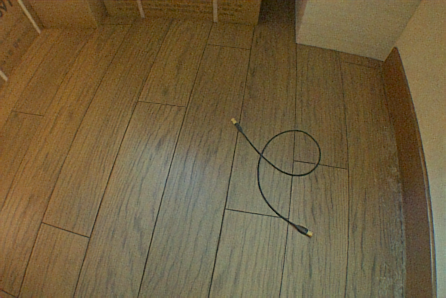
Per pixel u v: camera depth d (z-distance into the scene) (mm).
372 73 668
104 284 446
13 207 512
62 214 507
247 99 628
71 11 716
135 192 529
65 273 453
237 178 539
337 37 664
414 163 484
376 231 479
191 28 752
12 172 552
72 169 554
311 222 494
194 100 629
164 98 634
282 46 711
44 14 733
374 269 445
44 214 507
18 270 450
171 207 514
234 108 617
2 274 444
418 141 481
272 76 660
